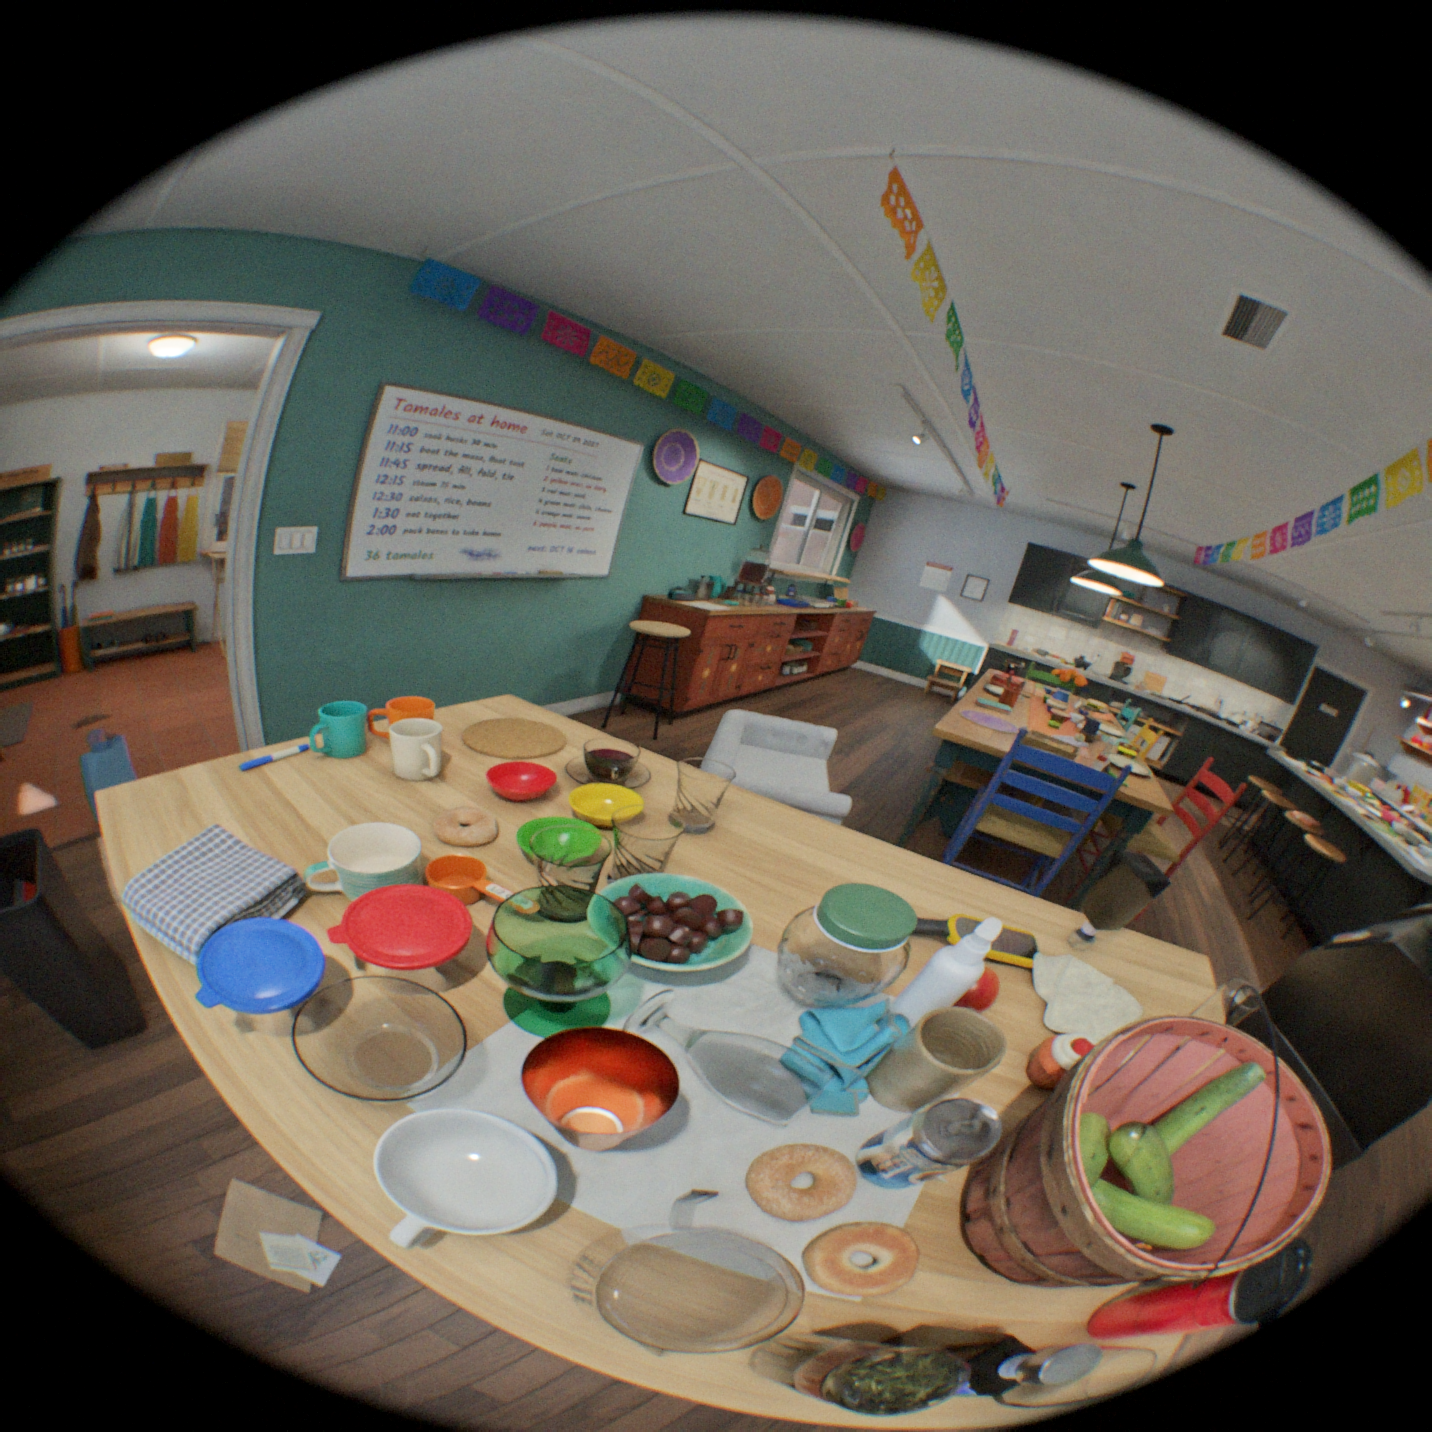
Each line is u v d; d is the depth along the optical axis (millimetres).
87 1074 386
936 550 5551
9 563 1315
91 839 1094
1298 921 2037
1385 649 2906
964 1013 392
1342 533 1492
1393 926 450
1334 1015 371
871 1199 265
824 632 4976
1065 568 4665
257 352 1616
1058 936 663
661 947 480
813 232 863
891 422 2927
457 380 1561
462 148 327
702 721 3576
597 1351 89
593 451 2347
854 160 449
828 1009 468
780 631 4069
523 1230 200
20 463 955
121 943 824
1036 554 4771
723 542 3723
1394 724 3160
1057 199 400
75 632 2051
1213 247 307
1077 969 577
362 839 544
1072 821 1687
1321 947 485
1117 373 1258
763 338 1874
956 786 2489
